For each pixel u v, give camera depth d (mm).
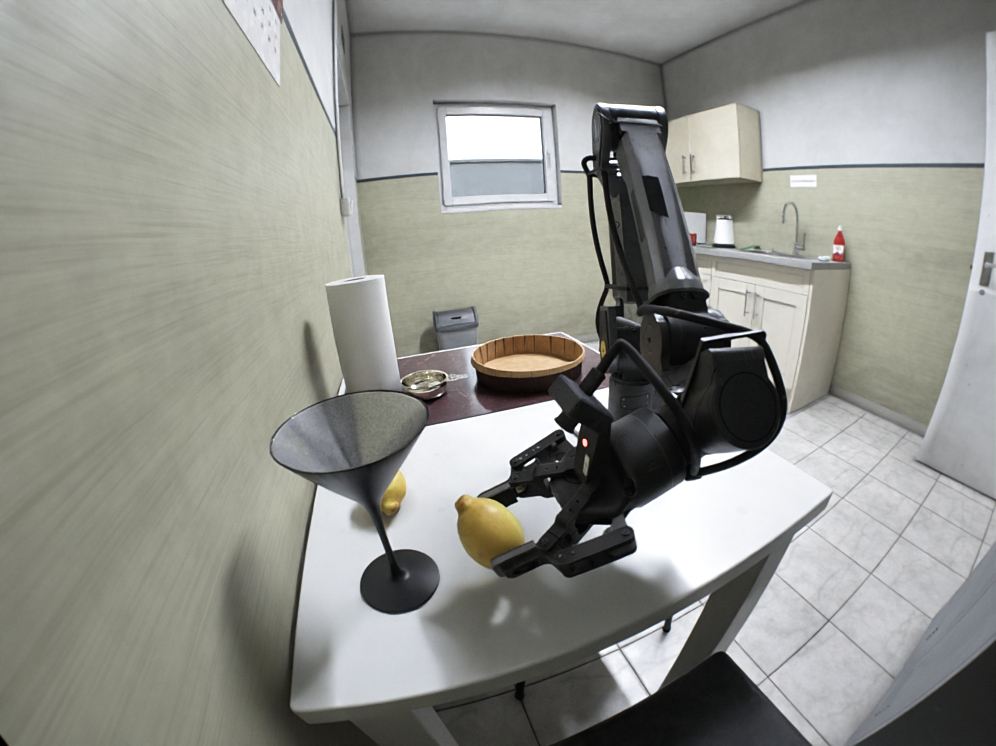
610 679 711
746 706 305
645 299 441
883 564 769
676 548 310
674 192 329
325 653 222
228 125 284
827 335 1726
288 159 539
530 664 220
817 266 1505
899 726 256
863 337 1652
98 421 116
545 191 2863
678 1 1618
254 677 174
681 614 857
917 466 1121
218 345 268
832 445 1447
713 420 217
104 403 122
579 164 2779
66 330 100
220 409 255
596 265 3115
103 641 78
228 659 157
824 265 1528
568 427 246
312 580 294
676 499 375
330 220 1015
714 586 273
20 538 60
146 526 133
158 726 82
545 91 2494
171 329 195
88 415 109
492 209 2702
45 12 57
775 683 580
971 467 878
